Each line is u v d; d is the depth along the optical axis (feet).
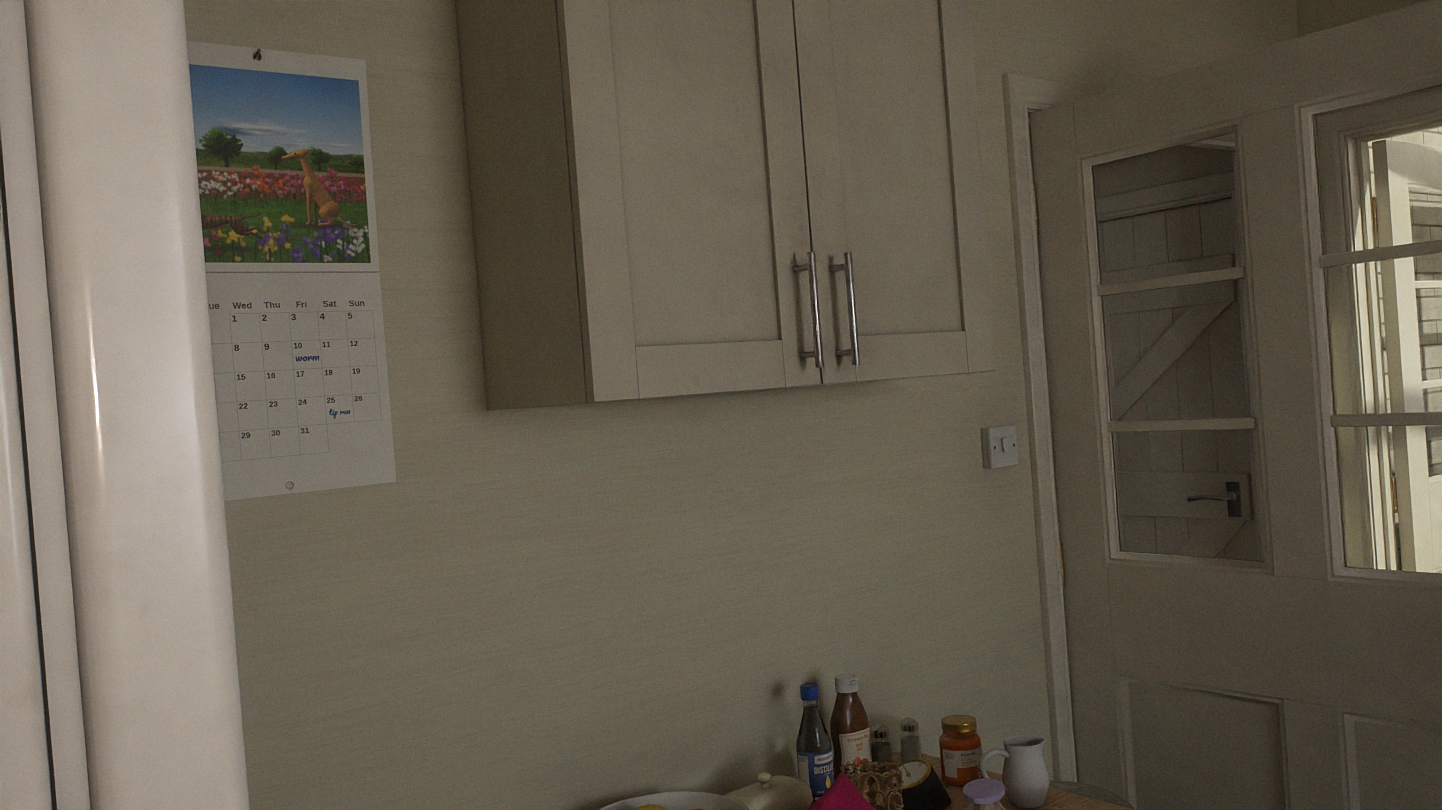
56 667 1.338
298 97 5.389
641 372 5.264
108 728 1.337
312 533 5.392
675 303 5.419
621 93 5.286
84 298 1.336
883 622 7.508
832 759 6.695
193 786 1.383
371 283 5.590
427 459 5.734
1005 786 6.337
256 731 5.214
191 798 1.381
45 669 1.332
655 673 6.470
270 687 5.257
